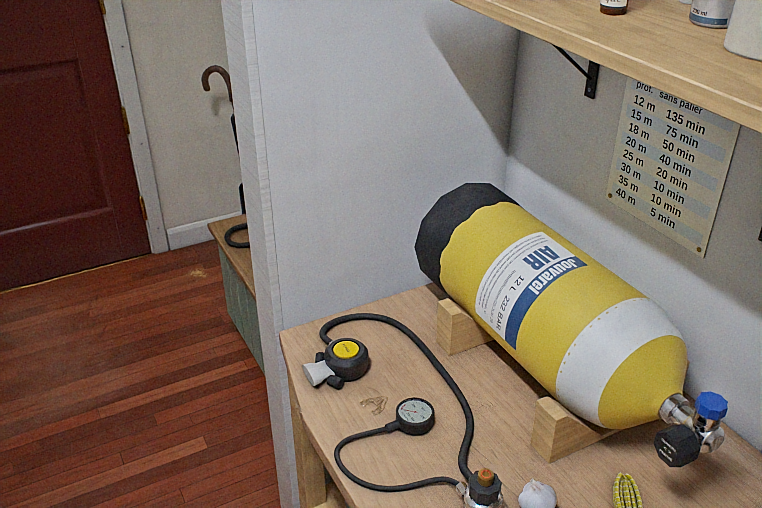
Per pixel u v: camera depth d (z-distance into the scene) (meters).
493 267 1.182
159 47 2.743
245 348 2.627
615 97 1.185
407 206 1.429
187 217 3.138
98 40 2.632
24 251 2.877
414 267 1.518
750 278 1.045
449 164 1.428
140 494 2.101
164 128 2.902
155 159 2.947
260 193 1.261
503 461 1.094
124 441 2.266
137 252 3.107
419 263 1.375
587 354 1.022
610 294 1.060
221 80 2.917
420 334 1.339
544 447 1.087
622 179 1.216
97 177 2.882
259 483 2.131
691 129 1.065
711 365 1.152
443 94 1.341
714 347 1.137
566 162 1.333
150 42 2.719
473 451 1.110
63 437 2.281
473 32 1.306
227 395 2.430
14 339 2.674
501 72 1.379
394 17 1.219
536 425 1.090
